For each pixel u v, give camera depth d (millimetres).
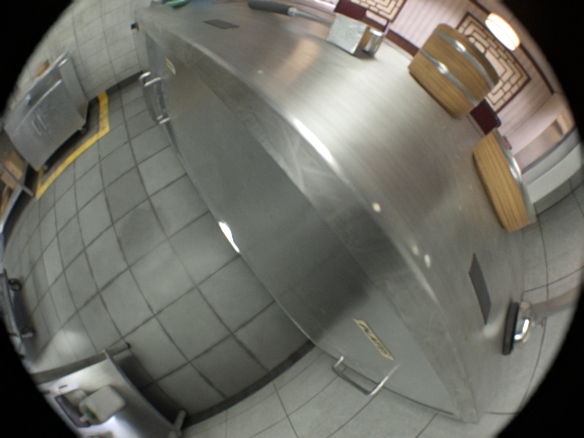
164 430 292
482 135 319
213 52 101
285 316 879
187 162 765
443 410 106
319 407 365
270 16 189
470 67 114
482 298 82
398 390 216
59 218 629
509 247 139
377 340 164
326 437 230
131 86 1177
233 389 661
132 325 641
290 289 358
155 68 398
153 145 1025
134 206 864
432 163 112
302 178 108
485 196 141
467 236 97
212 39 113
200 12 168
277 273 364
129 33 667
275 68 105
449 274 79
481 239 105
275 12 189
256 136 121
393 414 203
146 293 733
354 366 368
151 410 332
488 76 100
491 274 96
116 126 993
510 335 71
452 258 84
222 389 646
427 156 113
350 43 150
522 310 71
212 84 125
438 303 70
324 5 1480
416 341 95
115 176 879
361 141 93
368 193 81
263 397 549
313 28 193
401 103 139
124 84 1129
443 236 87
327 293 204
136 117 1067
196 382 626
